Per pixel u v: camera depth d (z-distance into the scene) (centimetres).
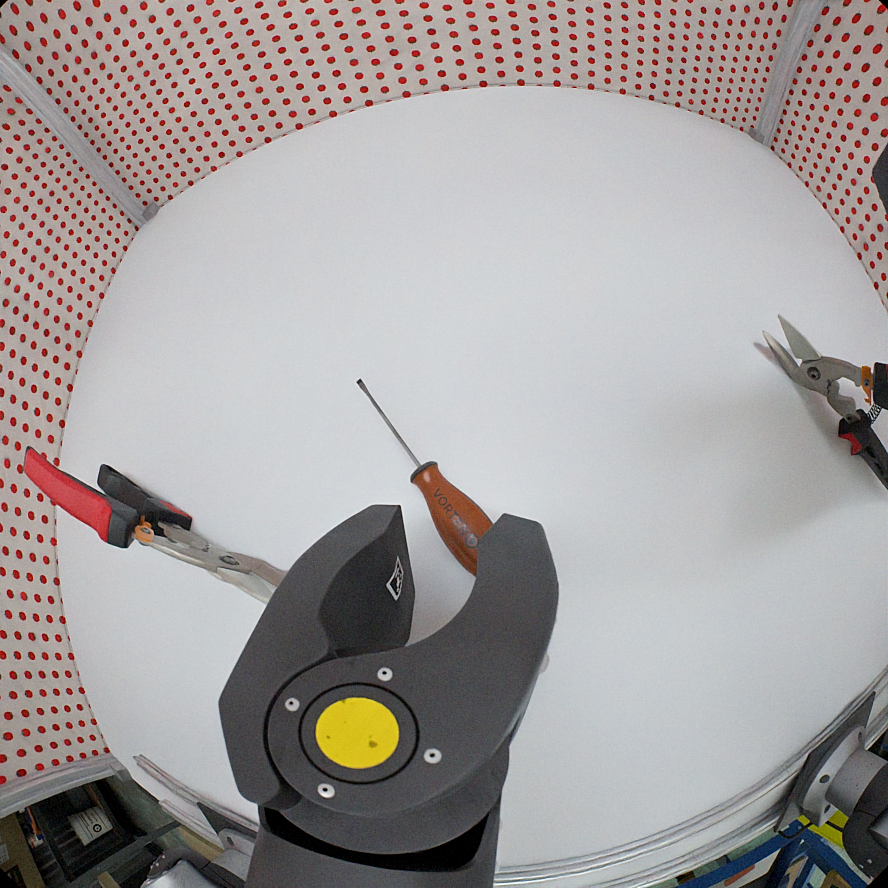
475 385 22.2
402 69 32.2
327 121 39.4
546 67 31.1
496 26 23.3
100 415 29.5
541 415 21.0
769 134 23.8
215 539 22.3
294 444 23.2
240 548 21.8
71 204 22.5
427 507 20.6
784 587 14.6
